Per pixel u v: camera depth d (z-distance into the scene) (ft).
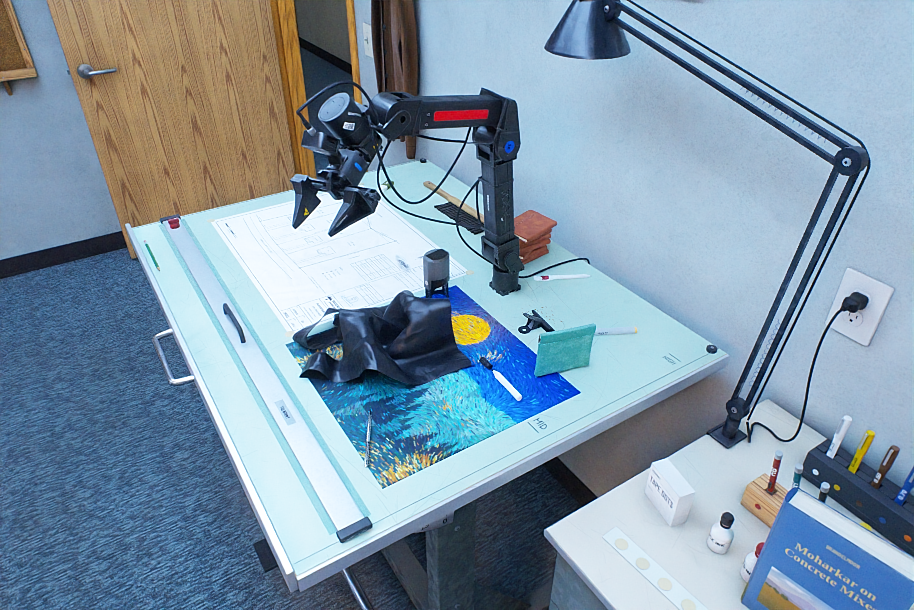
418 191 6.388
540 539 6.694
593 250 5.578
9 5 9.082
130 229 5.621
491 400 3.934
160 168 10.765
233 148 11.263
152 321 9.801
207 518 6.898
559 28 4.027
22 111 9.824
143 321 9.801
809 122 3.065
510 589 6.238
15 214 10.436
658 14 4.283
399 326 4.388
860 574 2.638
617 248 5.313
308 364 4.088
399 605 6.103
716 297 4.597
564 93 5.283
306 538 3.147
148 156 10.573
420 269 5.185
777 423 4.235
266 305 4.770
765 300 4.258
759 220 4.114
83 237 11.165
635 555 3.430
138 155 10.484
